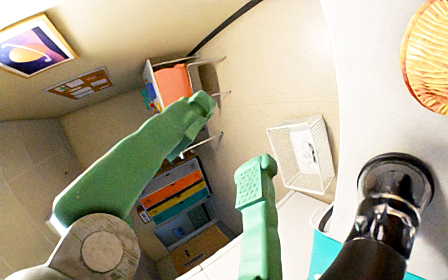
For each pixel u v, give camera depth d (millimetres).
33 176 1213
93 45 812
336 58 130
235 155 2293
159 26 968
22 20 281
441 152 68
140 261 3070
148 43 1201
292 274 741
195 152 3933
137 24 823
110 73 1547
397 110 97
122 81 2150
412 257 96
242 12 1085
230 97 1815
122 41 962
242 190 101
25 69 543
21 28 300
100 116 2916
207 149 3168
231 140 2212
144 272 2891
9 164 877
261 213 81
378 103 111
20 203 859
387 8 68
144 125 59
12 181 854
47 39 471
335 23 113
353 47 110
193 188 3815
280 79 1155
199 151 3675
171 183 3580
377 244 63
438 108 53
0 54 311
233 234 4348
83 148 2783
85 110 2716
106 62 1199
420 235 89
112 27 727
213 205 4898
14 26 267
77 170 2519
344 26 107
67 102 1750
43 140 1669
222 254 1038
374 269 51
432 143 74
